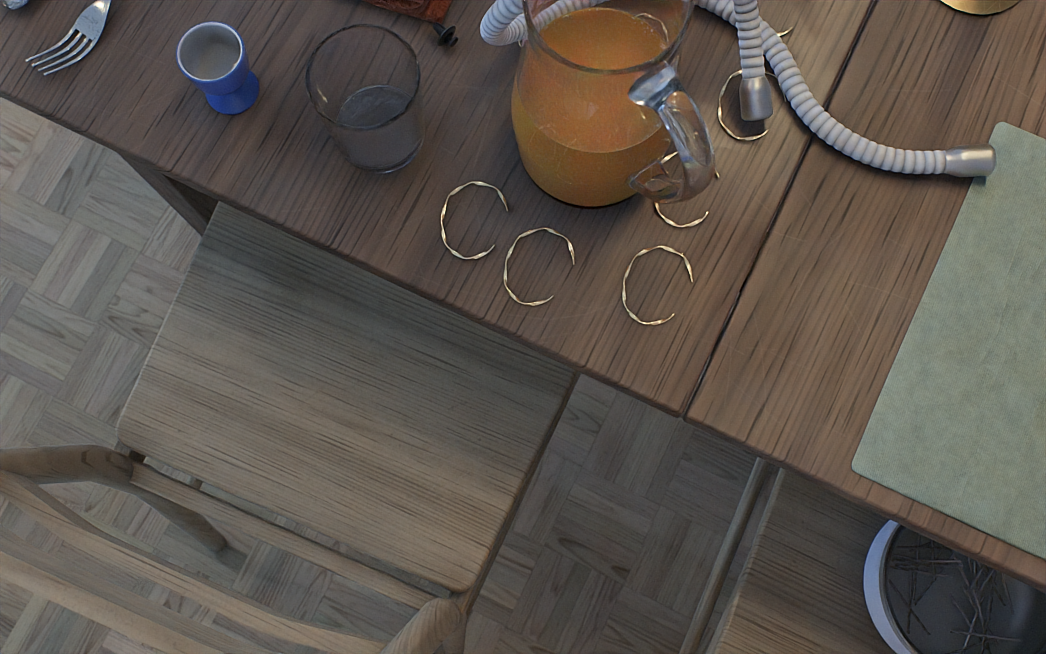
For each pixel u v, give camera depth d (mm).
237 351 1102
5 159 1652
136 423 1086
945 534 764
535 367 1093
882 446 776
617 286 810
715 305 806
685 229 820
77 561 1508
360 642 809
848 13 860
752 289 808
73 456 968
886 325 800
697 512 1511
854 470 774
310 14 868
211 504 1086
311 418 1084
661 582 1489
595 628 1476
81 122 849
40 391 1566
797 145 835
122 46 864
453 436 1078
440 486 1067
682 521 1508
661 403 790
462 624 1084
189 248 1614
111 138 845
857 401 787
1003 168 825
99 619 676
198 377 1096
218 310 1112
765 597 1037
